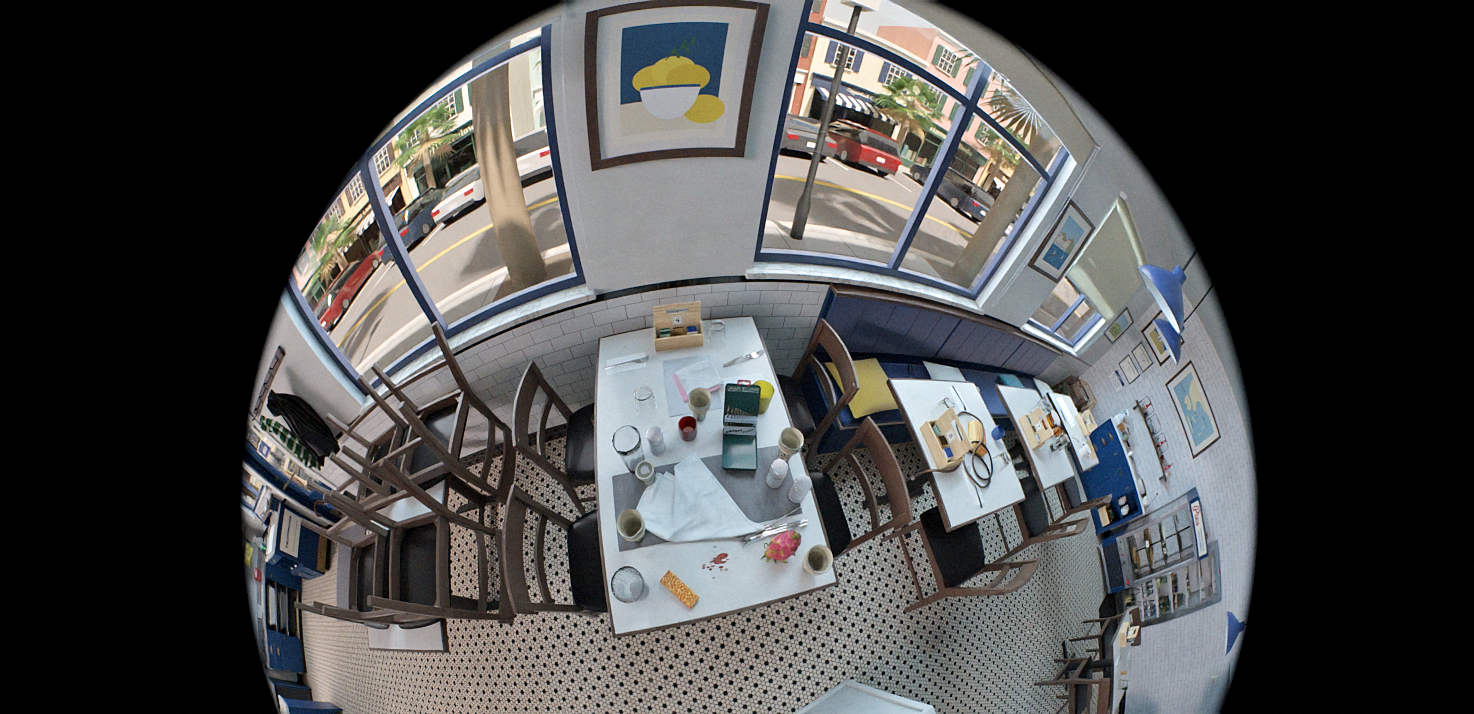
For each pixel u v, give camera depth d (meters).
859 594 1.701
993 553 1.923
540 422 1.122
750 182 0.727
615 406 1.040
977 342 1.666
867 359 1.594
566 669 1.357
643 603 0.851
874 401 1.462
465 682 1.178
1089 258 0.717
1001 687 1.591
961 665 1.623
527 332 1.007
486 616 0.879
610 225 0.748
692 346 1.167
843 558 1.757
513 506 0.840
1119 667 0.967
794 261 1.153
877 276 1.244
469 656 1.241
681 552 0.913
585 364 1.322
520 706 1.227
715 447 1.035
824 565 0.885
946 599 1.758
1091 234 0.530
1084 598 1.960
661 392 1.080
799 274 1.134
